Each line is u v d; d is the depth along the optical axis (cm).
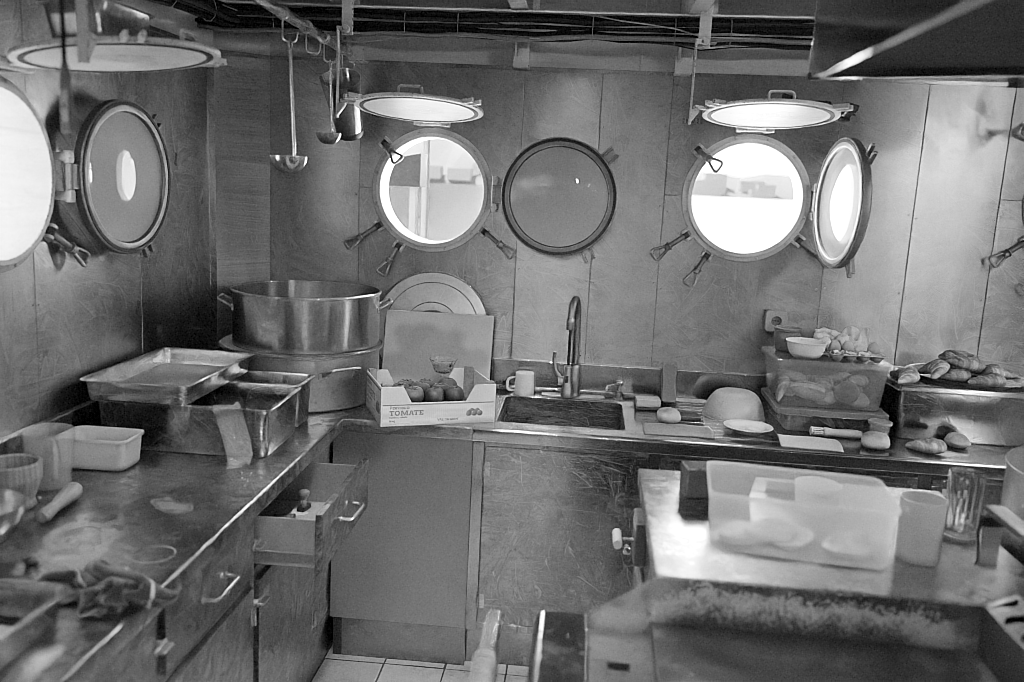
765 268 350.1
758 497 220.1
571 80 344.6
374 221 360.4
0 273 226.3
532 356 363.9
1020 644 154.0
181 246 324.1
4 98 226.4
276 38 351.9
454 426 307.7
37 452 242.5
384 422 301.7
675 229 350.6
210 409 260.3
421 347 356.6
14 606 166.0
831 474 301.0
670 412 320.4
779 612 171.5
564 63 344.0
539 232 348.6
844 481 301.4
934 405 315.9
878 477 299.8
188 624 201.7
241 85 349.2
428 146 530.6
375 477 316.2
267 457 264.1
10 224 238.8
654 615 173.8
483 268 359.8
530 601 318.4
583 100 345.5
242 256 360.7
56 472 243.4
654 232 351.5
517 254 357.6
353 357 319.4
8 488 211.6
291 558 244.8
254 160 356.7
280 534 244.6
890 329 349.9
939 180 339.3
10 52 198.4
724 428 321.4
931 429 317.8
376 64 350.0
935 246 343.4
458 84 348.6
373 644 328.4
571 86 345.0
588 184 342.4
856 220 297.2
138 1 285.3
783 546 187.2
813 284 349.6
